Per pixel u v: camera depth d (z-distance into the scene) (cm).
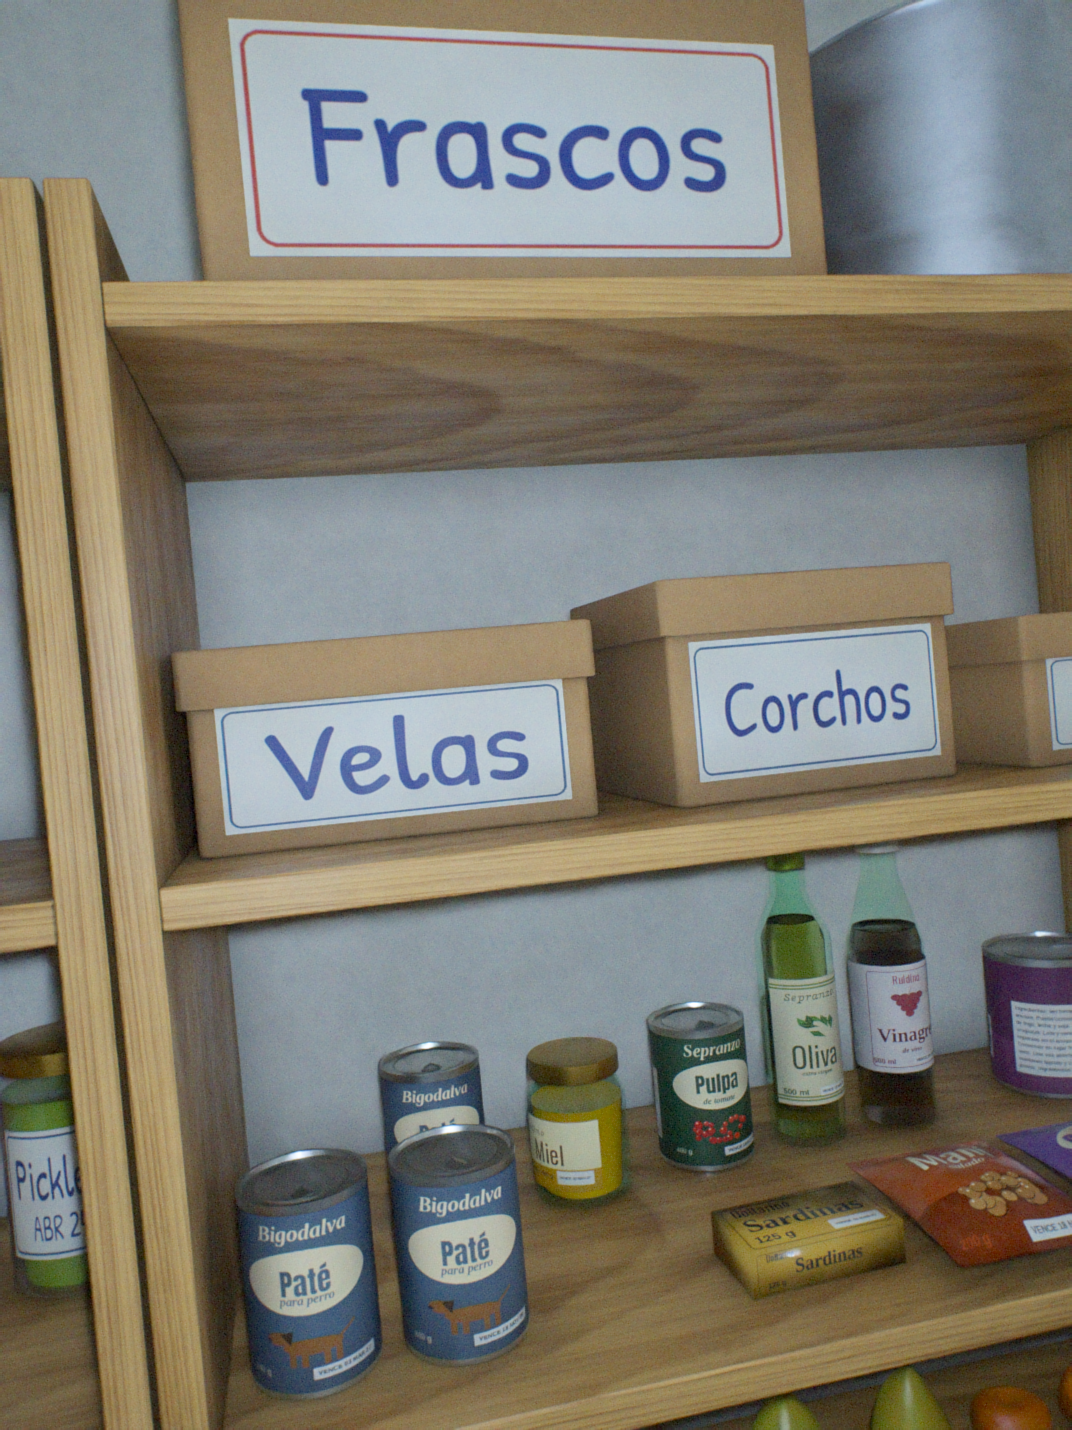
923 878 104.7
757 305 60.5
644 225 62.1
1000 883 106.4
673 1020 87.6
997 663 75.1
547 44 60.9
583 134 61.3
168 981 54.7
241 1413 59.8
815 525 102.5
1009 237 69.5
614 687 77.1
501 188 60.3
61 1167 73.3
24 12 88.3
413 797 65.2
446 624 95.3
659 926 99.2
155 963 53.7
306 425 75.4
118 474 53.7
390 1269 73.7
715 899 100.3
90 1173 53.0
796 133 64.3
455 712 65.6
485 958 95.9
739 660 68.2
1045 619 72.1
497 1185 63.1
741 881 100.9
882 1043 88.3
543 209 60.8
